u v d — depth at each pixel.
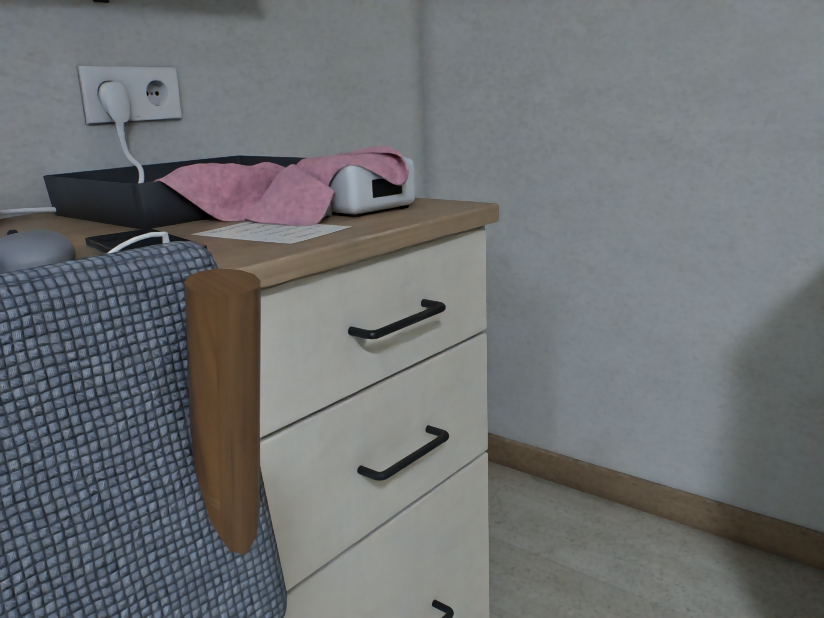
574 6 1.397
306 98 1.399
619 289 1.483
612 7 1.352
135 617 0.258
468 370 0.983
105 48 1.079
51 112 1.032
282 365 0.714
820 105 1.181
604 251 1.483
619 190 1.431
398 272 0.833
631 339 1.493
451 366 0.949
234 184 0.916
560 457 1.667
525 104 1.513
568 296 1.561
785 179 1.240
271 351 0.700
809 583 1.317
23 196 1.019
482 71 1.558
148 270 0.263
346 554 0.837
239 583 0.288
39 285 0.238
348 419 0.803
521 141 1.541
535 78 1.485
